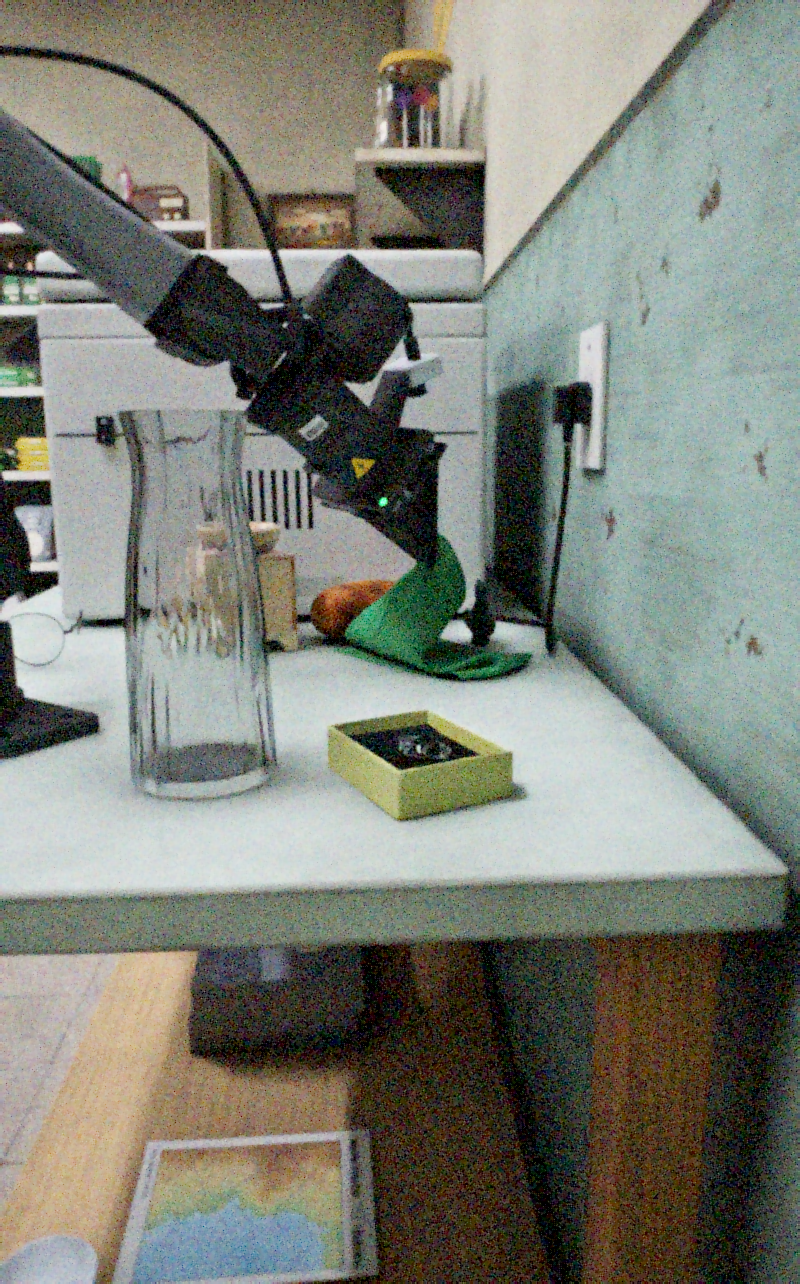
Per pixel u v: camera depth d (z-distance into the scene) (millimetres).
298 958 1187
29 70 3658
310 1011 1150
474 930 407
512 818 467
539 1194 1076
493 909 405
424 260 906
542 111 979
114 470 930
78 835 453
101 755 568
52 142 3715
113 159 3740
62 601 954
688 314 555
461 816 470
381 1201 923
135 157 3743
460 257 908
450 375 928
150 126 3723
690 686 563
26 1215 904
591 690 705
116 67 614
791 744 430
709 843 437
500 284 1294
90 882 404
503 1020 1382
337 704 673
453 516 956
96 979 1671
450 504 953
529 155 1060
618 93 692
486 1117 1041
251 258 898
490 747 507
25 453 3636
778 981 447
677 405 578
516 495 1187
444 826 458
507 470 1258
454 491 951
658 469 617
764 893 410
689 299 553
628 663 694
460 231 1457
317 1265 844
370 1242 868
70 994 1625
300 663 799
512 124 1170
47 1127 1024
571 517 875
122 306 638
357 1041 1164
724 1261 516
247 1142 999
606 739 589
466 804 482
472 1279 831
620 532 710
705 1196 545
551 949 1014
